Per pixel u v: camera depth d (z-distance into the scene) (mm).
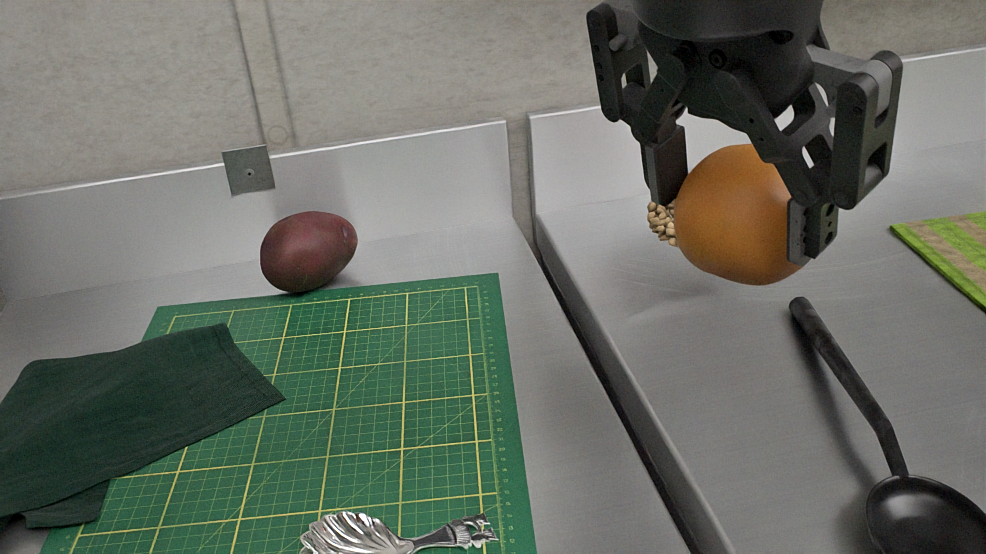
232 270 844
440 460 592
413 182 854
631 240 831
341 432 625
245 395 669
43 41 745
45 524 561
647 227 850
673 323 710
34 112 770
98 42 753
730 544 516
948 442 571
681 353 675
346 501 567
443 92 834
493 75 836
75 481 594
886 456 534
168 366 692
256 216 839
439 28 804
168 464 611
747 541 516
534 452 595
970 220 803
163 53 768
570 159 875
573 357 682
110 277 840
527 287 774
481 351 694
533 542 525
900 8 885
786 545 511
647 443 639
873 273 749
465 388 656
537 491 564
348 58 801
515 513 546
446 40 811
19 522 578
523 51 830
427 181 856
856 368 643
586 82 857
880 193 870
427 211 872
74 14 739
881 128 342
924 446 570
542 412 630
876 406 560
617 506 548
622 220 866
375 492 571
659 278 769
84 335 767
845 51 896
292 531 548
